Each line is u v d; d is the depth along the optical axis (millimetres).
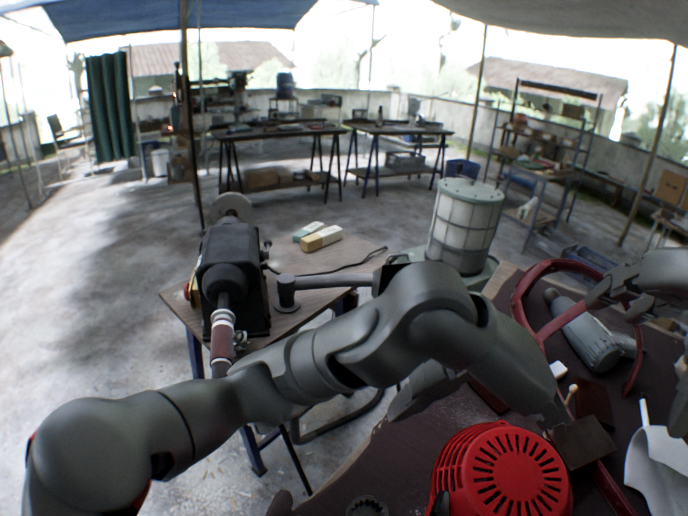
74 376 1324
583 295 685
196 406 208
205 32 17036
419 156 3808
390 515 302
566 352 524
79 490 105
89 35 4777
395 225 3038
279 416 266
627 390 403
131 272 2179
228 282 579
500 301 669
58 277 2049
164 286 2061
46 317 1661
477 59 17088
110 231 2748
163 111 6842
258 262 644
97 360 1443
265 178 3144
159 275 2169
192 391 218
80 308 1780
